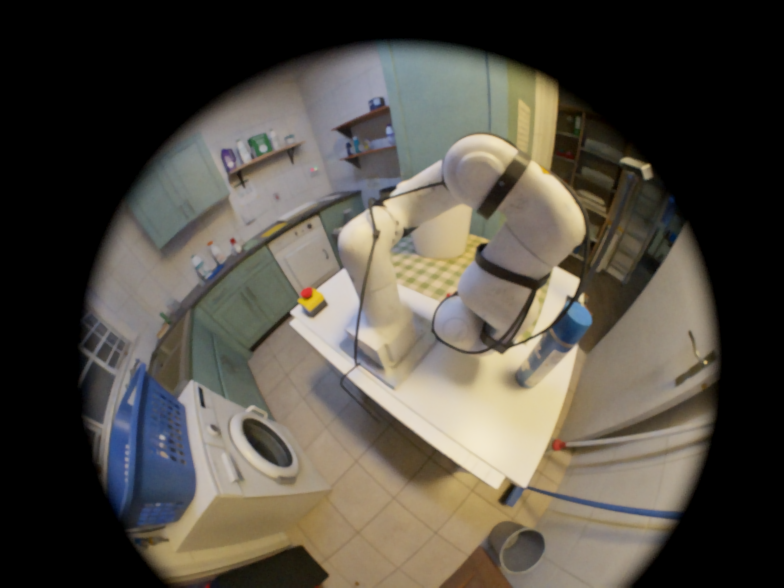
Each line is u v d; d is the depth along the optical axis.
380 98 0.553
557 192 0.092
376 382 0.437
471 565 0.633
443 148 0.541
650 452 0.309
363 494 1.021
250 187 1.130
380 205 0.256
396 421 1.237
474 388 0.393
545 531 0.626
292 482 0.736
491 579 0.434
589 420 0.716
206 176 0.629
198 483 0.346
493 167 0.097
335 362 0.485
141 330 0.734
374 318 0.366
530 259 0.153
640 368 0.451
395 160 1.098
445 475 1.019
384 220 0.246
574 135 0.663
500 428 0.342
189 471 0.338
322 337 0.534
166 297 1.025
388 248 0.268
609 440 0.466
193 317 1.031
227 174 0.862
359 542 0.860
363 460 1.134
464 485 0.969
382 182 1.368
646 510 0.156
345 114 0.819
